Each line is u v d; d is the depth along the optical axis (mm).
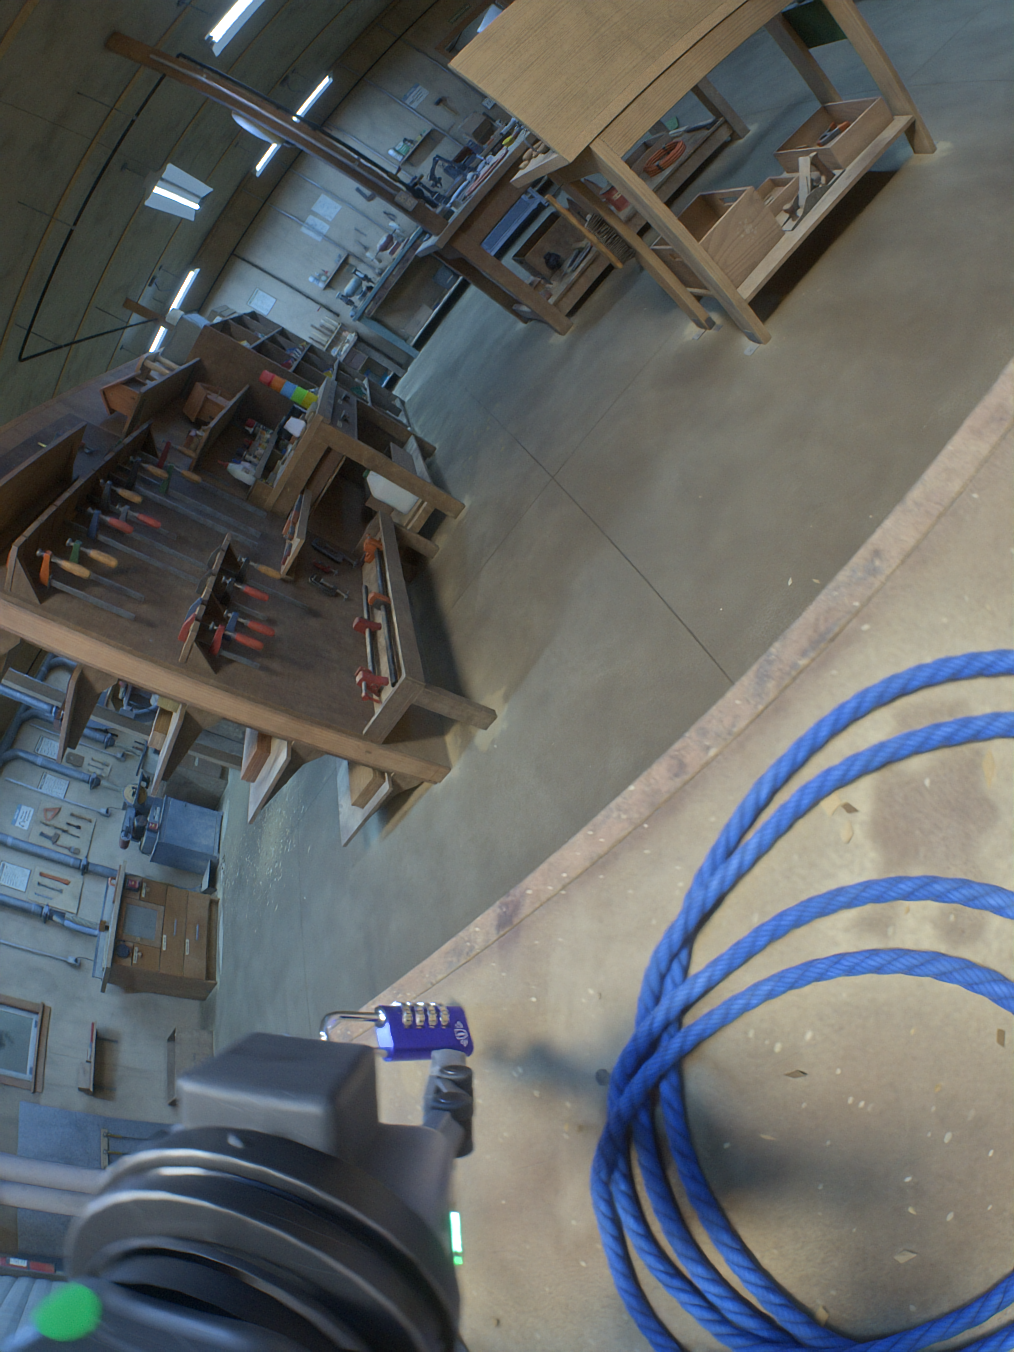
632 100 935
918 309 1059
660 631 1424
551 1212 166
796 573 1158
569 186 1312
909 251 1114
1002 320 858
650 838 218
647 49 837
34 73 799
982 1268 58
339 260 4981
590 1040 197
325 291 5239
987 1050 96
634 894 213
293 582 2099
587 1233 150
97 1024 2877
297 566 2212
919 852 137
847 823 157
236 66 2136
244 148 3479
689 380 1707
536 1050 214
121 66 1220
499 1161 198
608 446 1935
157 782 1583
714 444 1509
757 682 207
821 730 171
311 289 5172
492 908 273
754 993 152
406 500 2699
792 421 1303
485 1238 179
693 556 1426
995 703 133
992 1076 91
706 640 1296
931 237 1058
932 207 1068
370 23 3289
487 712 1819
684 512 1511
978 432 158
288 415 2755
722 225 1267
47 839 3615
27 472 1128
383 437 3411
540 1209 170
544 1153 184
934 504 168
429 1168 78
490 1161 201
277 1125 66
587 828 246
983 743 133
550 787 1524
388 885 1988
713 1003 168
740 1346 79
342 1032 337
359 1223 53
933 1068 105
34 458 1144
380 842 2151
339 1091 74
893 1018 121
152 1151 53
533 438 2436
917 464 983
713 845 188
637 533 1636
